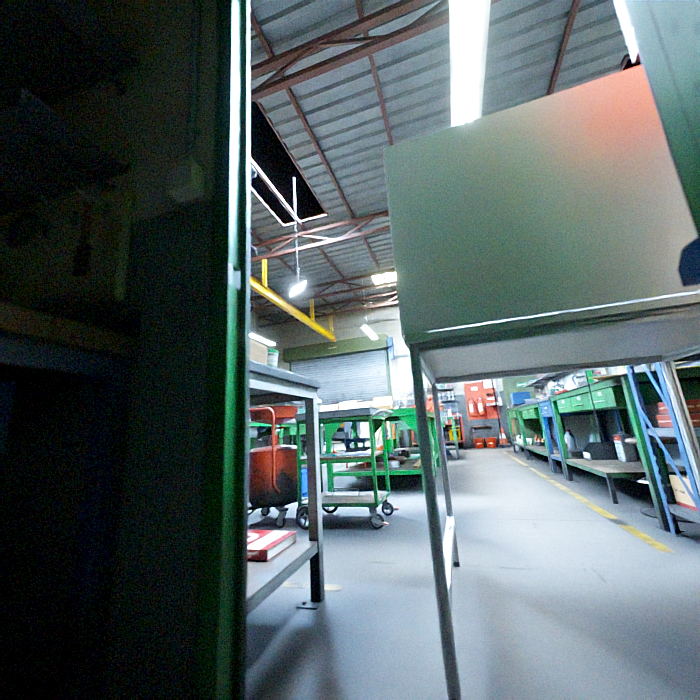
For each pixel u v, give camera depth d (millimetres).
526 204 939
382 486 3807
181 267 768
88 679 593
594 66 3988
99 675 610
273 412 2503
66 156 783
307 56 3626
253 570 1086
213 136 824
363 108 4252
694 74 450
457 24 2150
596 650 946
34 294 859
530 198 940
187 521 630
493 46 3658
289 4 3219
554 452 4186
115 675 611
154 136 892
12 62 899
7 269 915
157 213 829
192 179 761
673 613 1101
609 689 814
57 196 906
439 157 1051
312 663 962
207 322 713
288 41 3477
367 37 3233
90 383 758
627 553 1580
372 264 8229
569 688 821
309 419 1448
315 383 1474
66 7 795
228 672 583
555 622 1081
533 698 798
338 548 1878
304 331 11080
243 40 933
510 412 6516
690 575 1345
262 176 5121
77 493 724
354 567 1603
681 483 1742
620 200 869
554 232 902
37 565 716
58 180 854
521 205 943
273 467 2409
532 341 1053
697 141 456
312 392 1459
